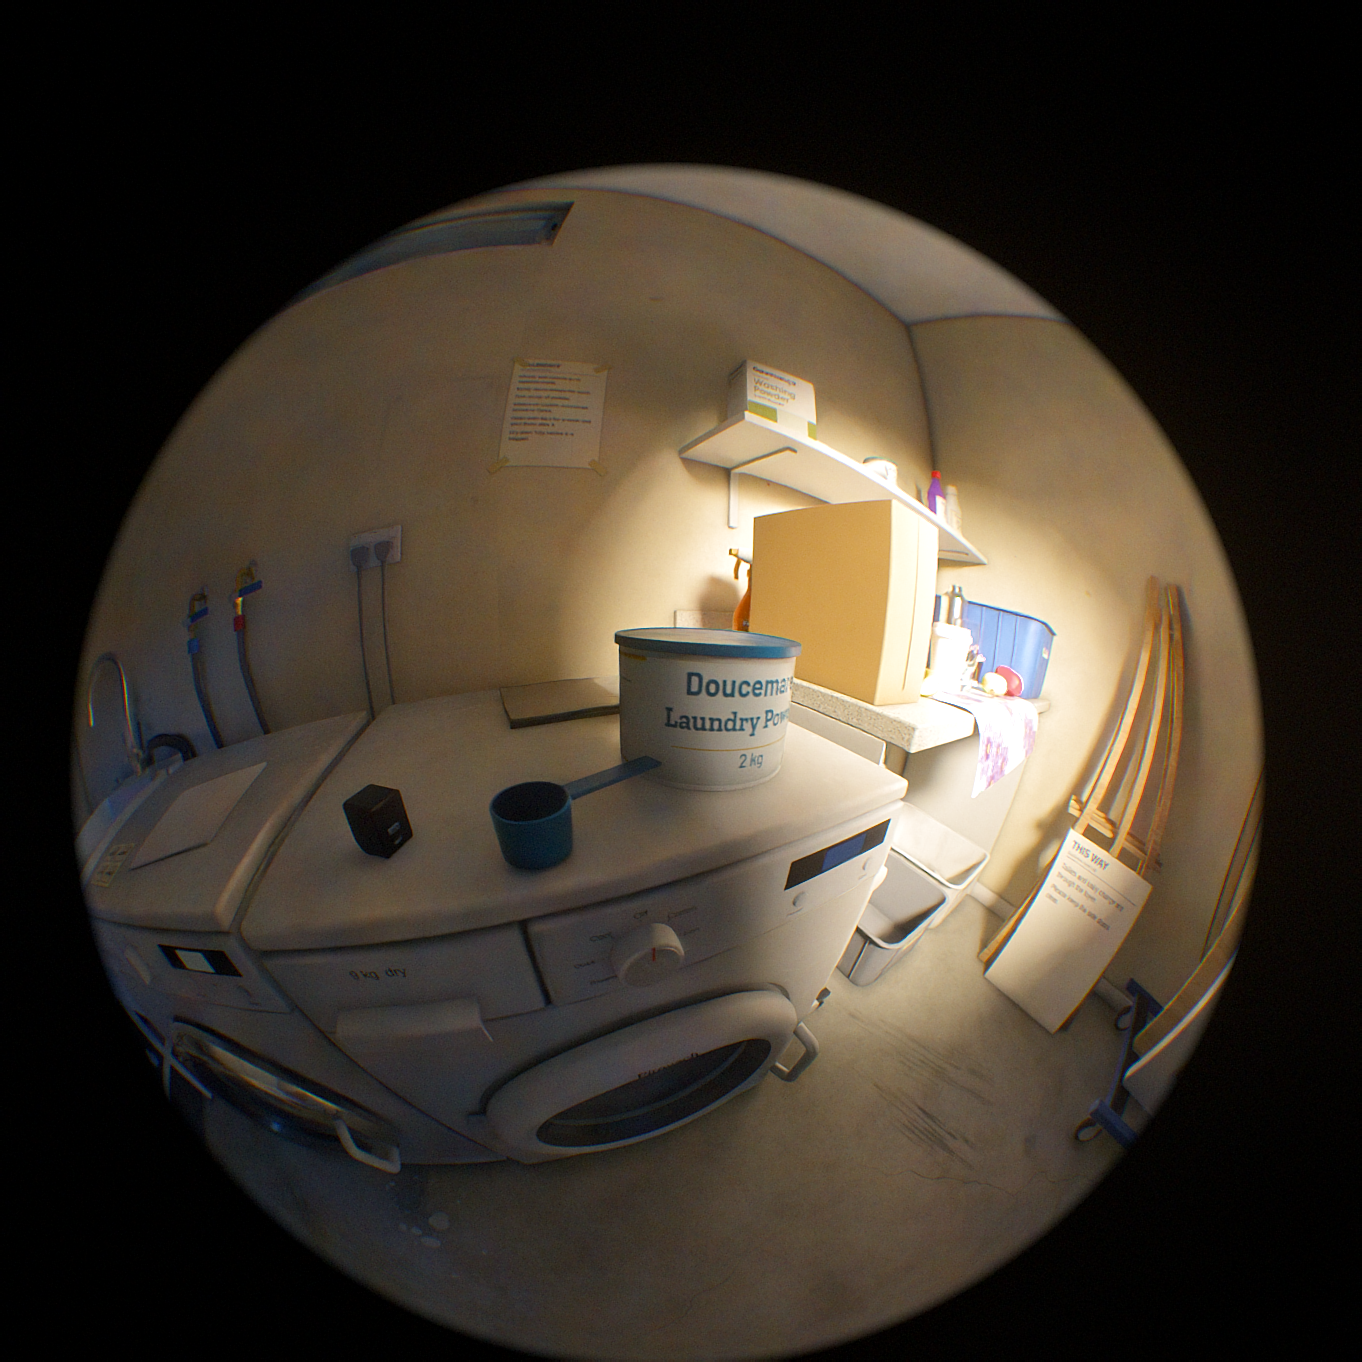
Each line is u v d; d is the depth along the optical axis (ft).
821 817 0.952
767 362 1.976
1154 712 1.216
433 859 0.706
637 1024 0.960
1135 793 1.486
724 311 1.560
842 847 1.051
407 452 1.415
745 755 1.008
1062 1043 1.538
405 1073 0.698
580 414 1.783
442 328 0.918
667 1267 0.782
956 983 2.878
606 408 1.829
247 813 0.718
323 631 1.644
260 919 0.409
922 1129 1.533
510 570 2.115
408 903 0.578
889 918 3.917
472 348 1.159
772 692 0.968
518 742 1.337
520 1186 1.321
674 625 2.744
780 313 1.659
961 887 3.268
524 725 1.499
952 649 1.766
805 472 2.214
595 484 2.086
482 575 2.046
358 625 1.767
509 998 0.723
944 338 1.569
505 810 0.767
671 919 0.833
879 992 3.019
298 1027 0.538
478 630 2.182
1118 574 1.411
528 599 2.249
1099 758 2.243
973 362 1.524
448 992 0.643
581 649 2.549
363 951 0.529
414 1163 1.162
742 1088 1.525
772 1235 0.992
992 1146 1.009
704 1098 1.529
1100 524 1.361
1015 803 3.473
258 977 0.438
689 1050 0.936
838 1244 0.762
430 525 1.742
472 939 0.628
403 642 1.970
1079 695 2.419
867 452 2.782
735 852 0.844
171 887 0.294
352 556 1.494
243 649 1.219
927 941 3.528
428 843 0.754
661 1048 0.906
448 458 1.577
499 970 0.679
